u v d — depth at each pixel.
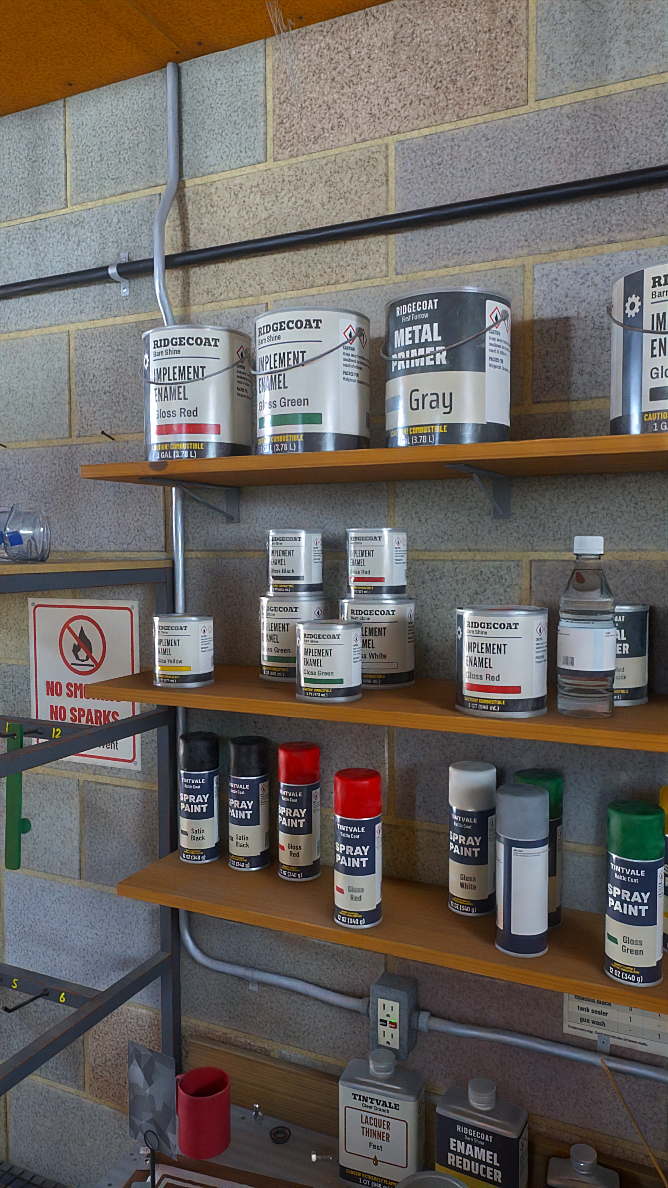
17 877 1.642
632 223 1.107
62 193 1.507
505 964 1.028
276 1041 1.408
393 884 1.270
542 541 1.178
